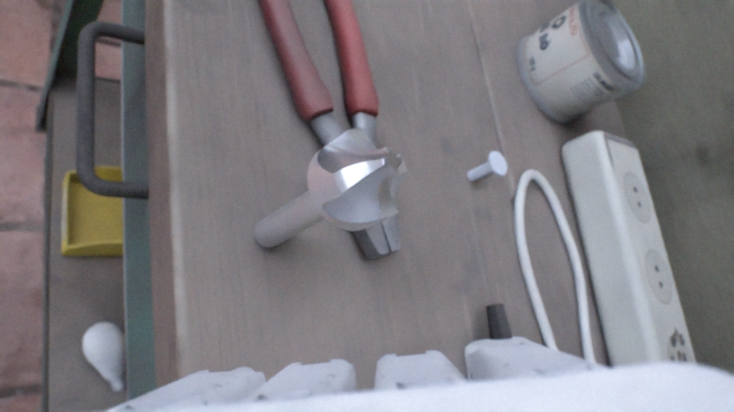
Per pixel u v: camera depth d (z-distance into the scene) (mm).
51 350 736
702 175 449
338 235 242
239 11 246
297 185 236
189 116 214
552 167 378
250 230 215
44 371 722
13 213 896
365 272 245
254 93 237
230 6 244
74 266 787
